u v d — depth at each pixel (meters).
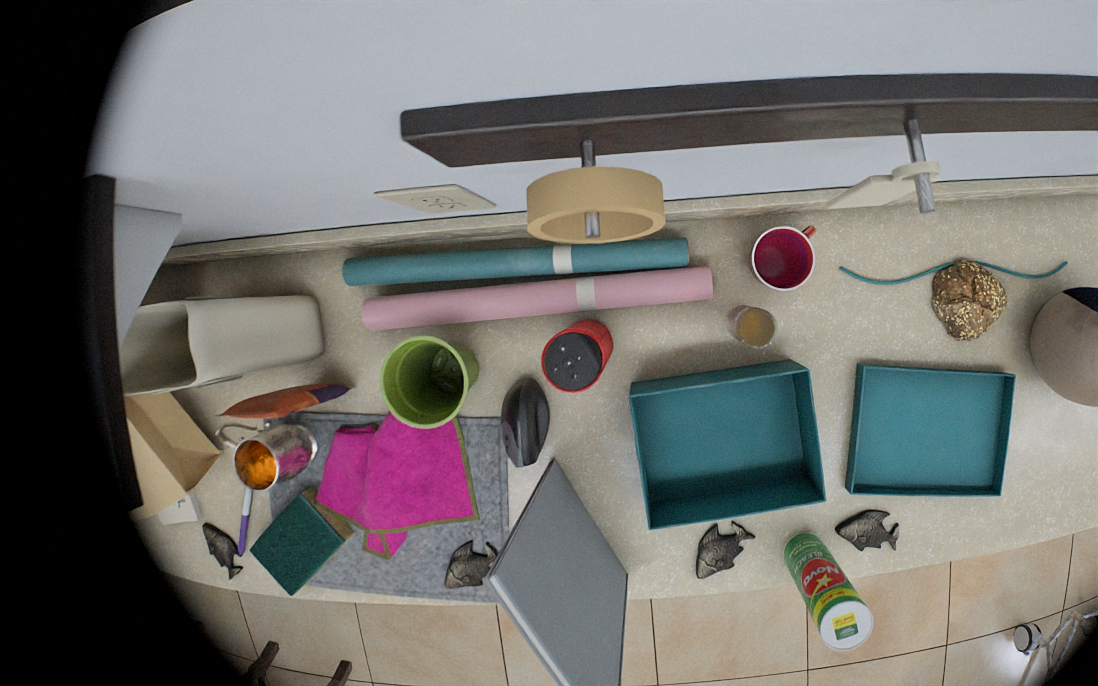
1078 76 0.262
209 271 0.731
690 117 0.264
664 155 0.410
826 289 0.728
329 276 0.730
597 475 0.723
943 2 0.187
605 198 0.279
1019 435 0.722
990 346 0.725
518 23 0.188
